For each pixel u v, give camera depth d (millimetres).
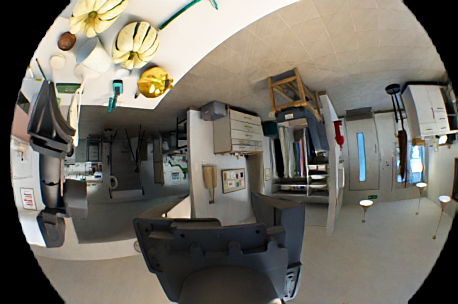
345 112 3025
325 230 2204
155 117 2924
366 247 1227
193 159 2614
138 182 5096
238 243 69
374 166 2741
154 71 340
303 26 801
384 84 1301
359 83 1545
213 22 239
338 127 1987
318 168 3487
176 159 6304
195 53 351
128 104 587
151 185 5728
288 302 831
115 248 1352
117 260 1256
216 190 2929
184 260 62
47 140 68
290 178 4575
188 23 228
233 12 211
